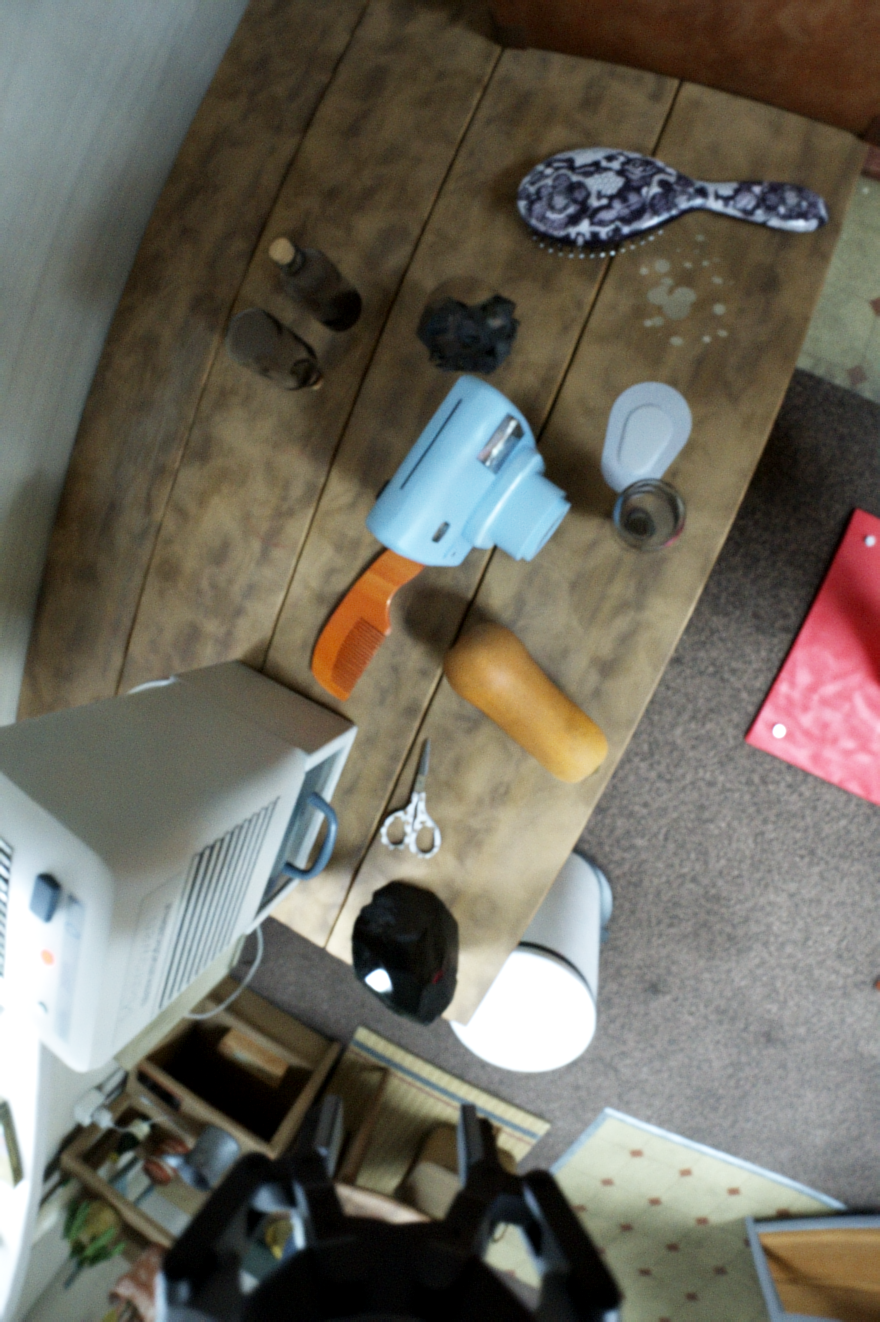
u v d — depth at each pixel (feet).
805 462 3.447
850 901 3.572
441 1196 4.484
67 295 1.483
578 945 3.098
